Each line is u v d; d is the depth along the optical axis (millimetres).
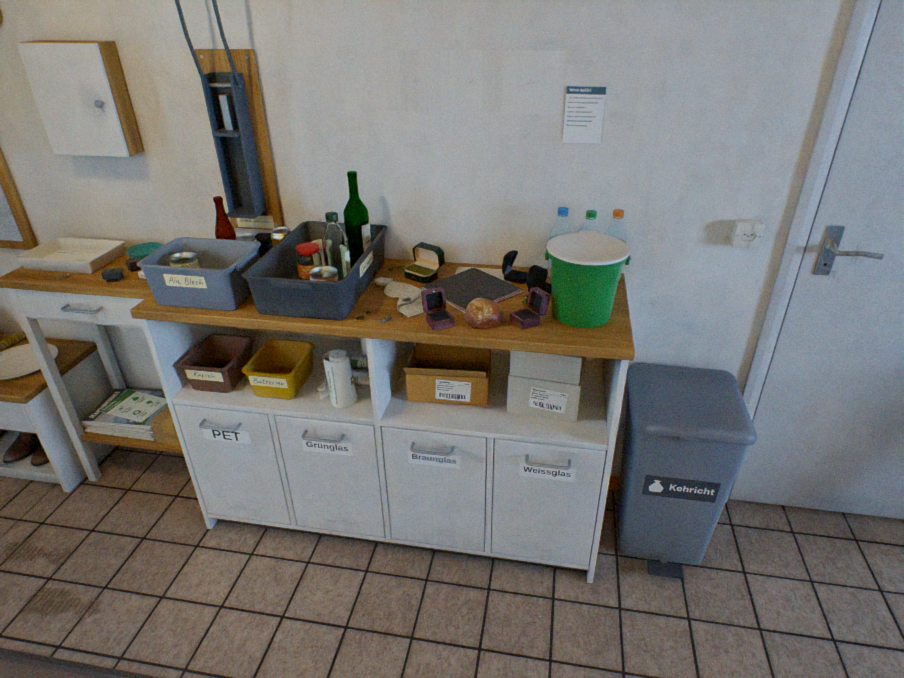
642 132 1654
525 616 1852
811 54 1494
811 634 1792
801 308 1828
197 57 1745
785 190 1664
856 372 1902
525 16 1562
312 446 1859
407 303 1670
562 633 1803
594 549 1870
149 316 1686
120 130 1832
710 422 1709
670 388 1850
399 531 1987
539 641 1782
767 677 1683
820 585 1936
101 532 2154
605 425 1733
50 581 1978
